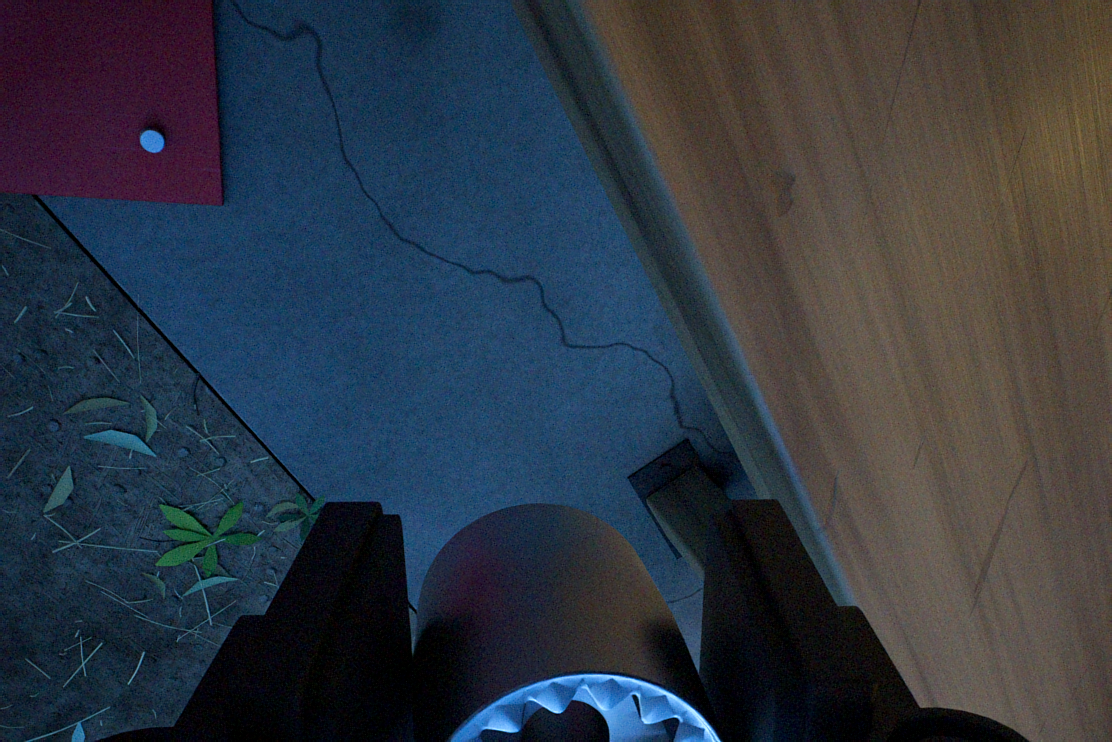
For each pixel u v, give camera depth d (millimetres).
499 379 1057
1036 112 193
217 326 922
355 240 929
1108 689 312
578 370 1087
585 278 1035
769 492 247
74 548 980
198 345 924
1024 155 197
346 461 1039
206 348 928
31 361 880
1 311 851
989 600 266
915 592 253
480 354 1034
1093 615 288
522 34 893
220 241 886
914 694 275
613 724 102
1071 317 224
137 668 1068
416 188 926
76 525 969
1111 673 307
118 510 977
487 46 887
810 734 77
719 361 208
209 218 874
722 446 1214
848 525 231
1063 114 196
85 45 768
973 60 182
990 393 227
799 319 197
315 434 1011
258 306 927
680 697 88
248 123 848
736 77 167
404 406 1032
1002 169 197
